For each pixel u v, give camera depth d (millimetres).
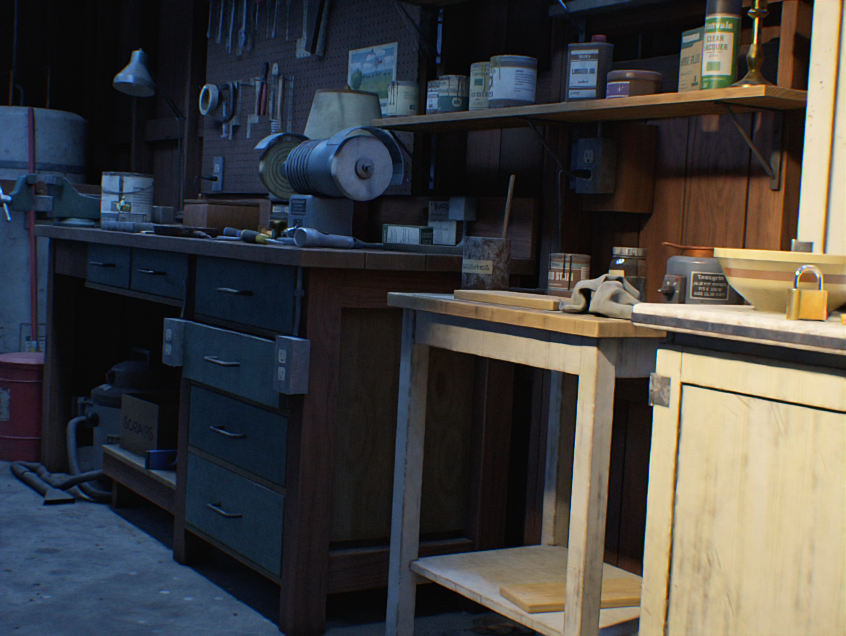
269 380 2920
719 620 1757
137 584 3223
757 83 2280
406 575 2673
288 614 2875
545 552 2816
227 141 4585
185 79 5270
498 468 3130
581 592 2164
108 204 4214
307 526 2858
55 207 4312
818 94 1968
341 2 3876
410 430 2650
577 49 2715
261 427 3010
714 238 2716
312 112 3445
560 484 2876
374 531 3018
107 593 3133
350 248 2968
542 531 2910
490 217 3222
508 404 3131
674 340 1857
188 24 5251
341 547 2996
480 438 3107
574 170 2962
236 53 4530
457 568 2641
